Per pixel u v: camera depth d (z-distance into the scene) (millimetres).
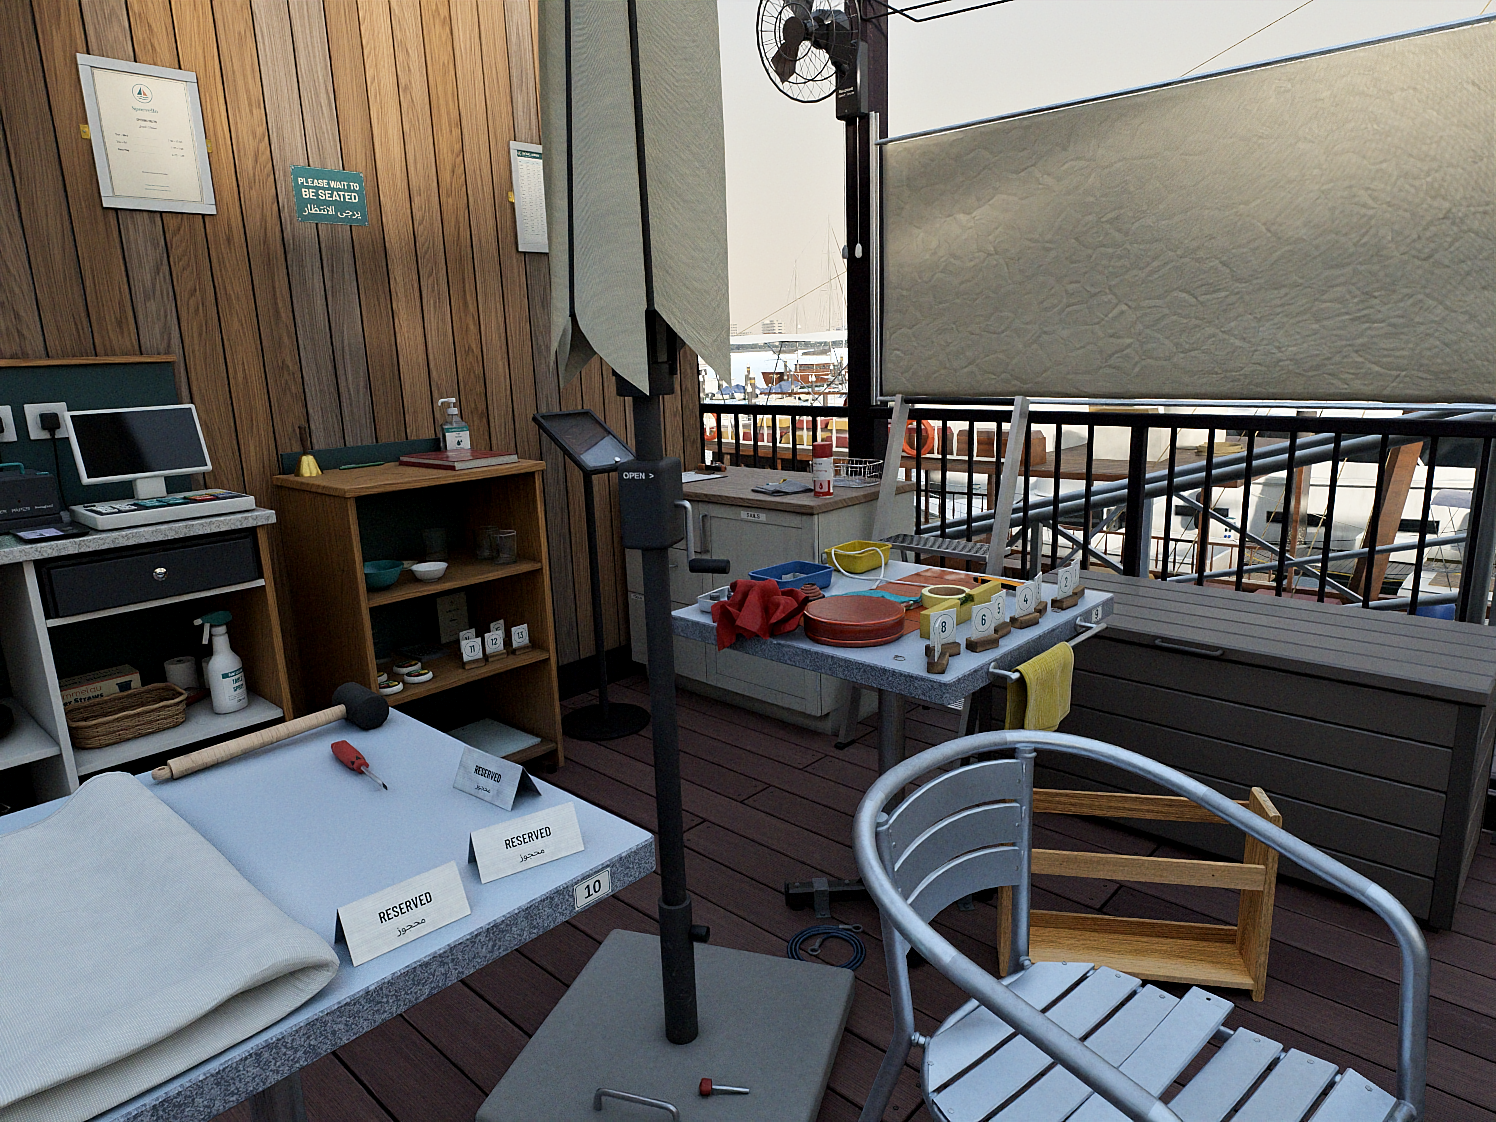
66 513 2282
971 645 1723
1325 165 2408
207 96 2463
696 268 1334
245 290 2589
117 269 2367
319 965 854
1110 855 1849
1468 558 2354
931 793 1240
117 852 1068
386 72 2793
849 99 3253
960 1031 1220
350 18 2699
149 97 2365
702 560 1497
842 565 2347
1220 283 2621
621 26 1236
